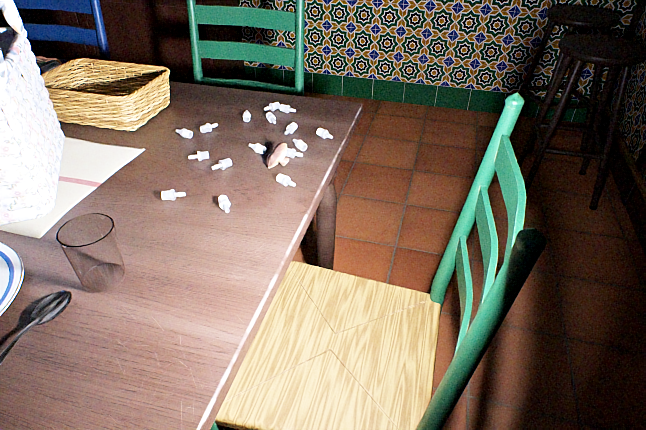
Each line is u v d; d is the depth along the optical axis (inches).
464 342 23.15
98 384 21.42
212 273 27.18
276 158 35.29
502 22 101.10
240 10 57.25
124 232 30.14
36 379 21.62
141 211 31.95
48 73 43.12
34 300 25.48
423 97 115.39
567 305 64.23
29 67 33.47
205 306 25.17
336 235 76.07
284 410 33.01
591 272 69.40
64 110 41.27
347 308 40.53
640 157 79.09
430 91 114.05
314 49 115.73
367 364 36.04
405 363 36.12
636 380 54.99
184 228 30.49
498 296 20.47
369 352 36.92
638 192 78.07
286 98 47.13
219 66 109.57
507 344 59.03
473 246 73.99
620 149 83.32
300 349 37.13
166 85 43.95
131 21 104.63
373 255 72.25
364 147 99.37
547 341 59.42
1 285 25.50
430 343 37.62
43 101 35.43
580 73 102.88
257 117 43.64
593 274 69.06
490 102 111.73
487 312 21.23
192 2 57.41
